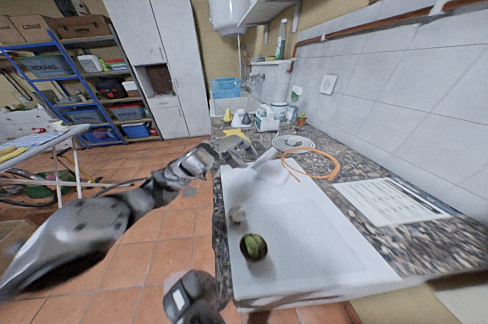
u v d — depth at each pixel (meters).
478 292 0.251
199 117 2.535
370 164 0.513
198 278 0.416
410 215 0.345
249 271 0.280
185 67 2.035
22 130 2.441
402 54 0.405
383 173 0.471
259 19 1.122
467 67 0.305
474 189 0.318
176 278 0.949
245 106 1.770
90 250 0.137
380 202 0.381
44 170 2.248
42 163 2.447
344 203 0.389
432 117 0.365
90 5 1.885
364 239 0.310
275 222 0.359
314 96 0.780
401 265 0.269
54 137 1.010
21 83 2.380
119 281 0.961
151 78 2.451
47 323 0.823
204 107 2.426
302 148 0.619
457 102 0.324
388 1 0.419
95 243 0.143
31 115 2.294
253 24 1.213
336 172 0.484
